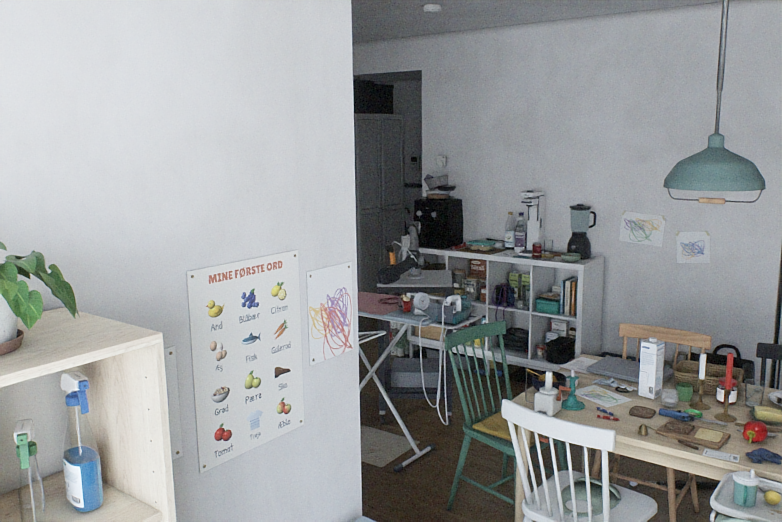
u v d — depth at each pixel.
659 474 3.848
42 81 1.473
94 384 1.474
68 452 1.420
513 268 5.553
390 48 5.944
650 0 4.306
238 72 1.879
